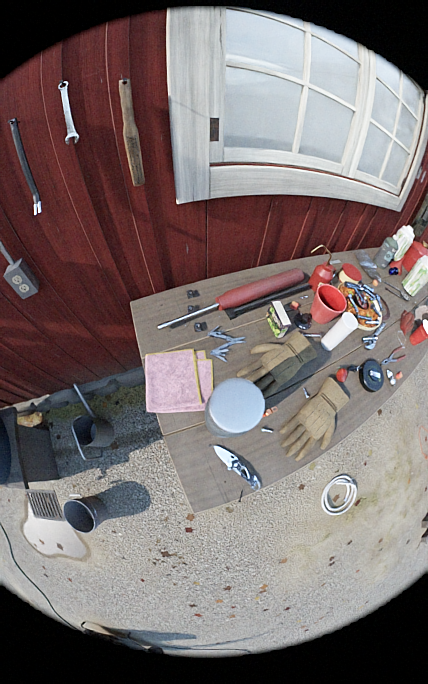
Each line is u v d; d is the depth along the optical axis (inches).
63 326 27.58
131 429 48.14
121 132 10.41
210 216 22.21
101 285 24.77
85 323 29.31
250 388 10.09
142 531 33.33
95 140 10.17
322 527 31.67
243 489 14.90
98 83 5.08
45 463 36.04
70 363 36.12
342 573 17.98
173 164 14.78
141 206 17.86
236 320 23.94
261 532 33.47
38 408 45.80
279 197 21.91
